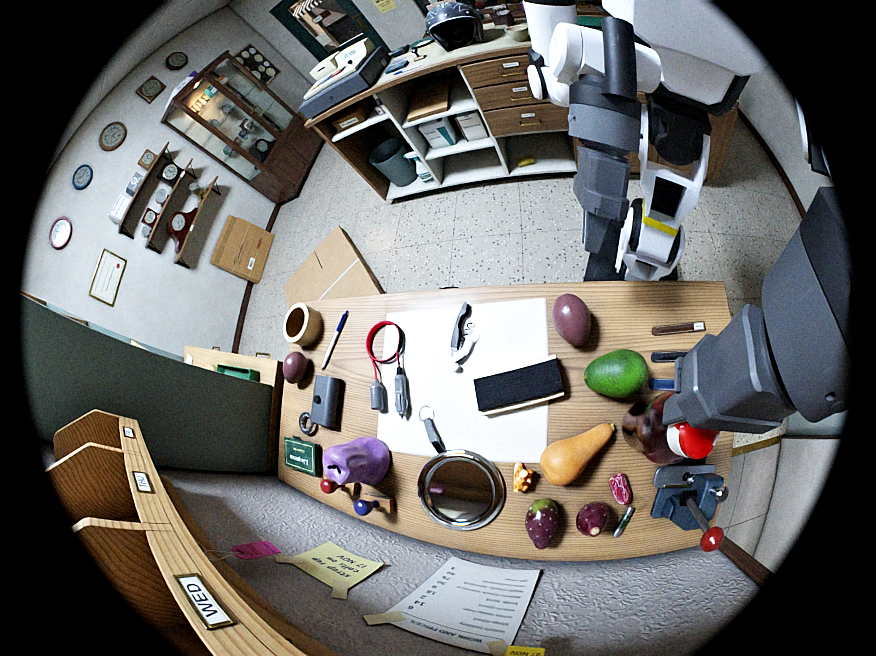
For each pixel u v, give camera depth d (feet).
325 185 8.231
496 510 1.268
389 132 6.157
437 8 2.132
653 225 1.824
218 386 1.720
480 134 4.449
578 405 1.304
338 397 1.863
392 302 1.935
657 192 1.669
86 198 2.163
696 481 0.678
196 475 1.329
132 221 3.902
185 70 3.593
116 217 3.135
